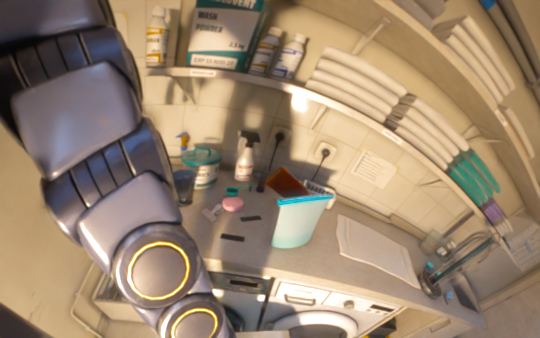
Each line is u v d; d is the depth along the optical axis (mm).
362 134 571
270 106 419
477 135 475
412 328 1351
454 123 455
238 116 429
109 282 783
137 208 54
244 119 448
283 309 825
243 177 612
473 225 1031
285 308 819
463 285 1371
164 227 70
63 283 399
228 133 488
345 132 563
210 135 470
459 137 396
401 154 653
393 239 961
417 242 1122
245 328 962
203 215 488
